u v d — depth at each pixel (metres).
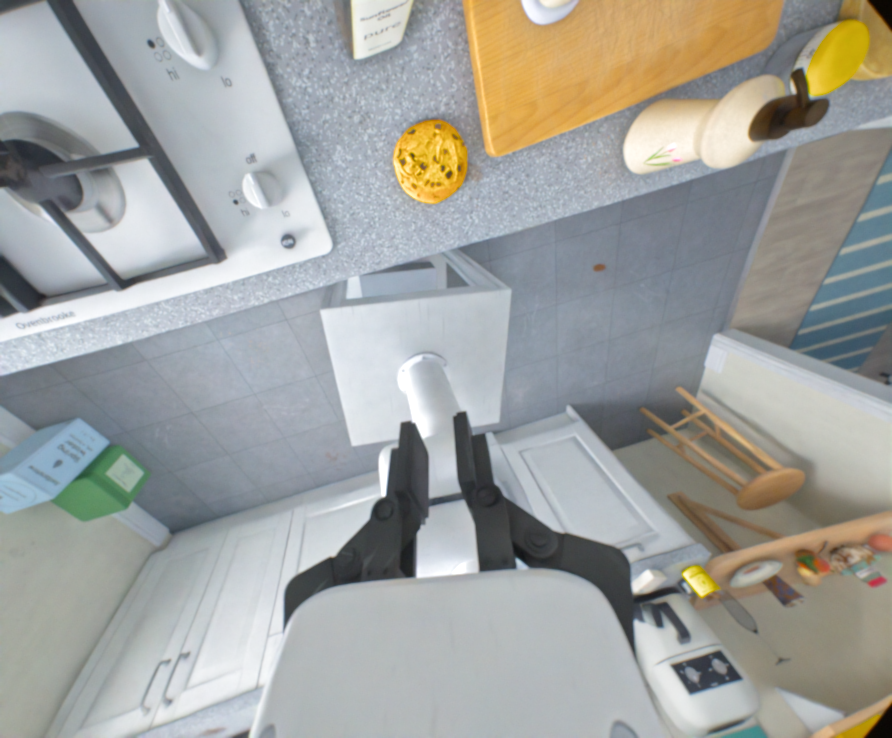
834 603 1.444
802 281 1.768
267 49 0.314
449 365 0.749
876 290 1.893
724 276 1.660
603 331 1.704
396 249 0.430
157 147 0.320
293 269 0.419
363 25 0.254
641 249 1.496
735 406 1.883
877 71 0.401
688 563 1.176
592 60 0.346
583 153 0.410
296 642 0.095
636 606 1.187
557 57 0.339
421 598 0.095
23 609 1.261
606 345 1.757
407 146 0.362
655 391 2.023
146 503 1.748
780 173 1.429
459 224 0.428
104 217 0.351
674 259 1.555
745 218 1.511
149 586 1.587
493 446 1.821
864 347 2.138
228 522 1.872
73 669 1.352
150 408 1.466
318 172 0.370
